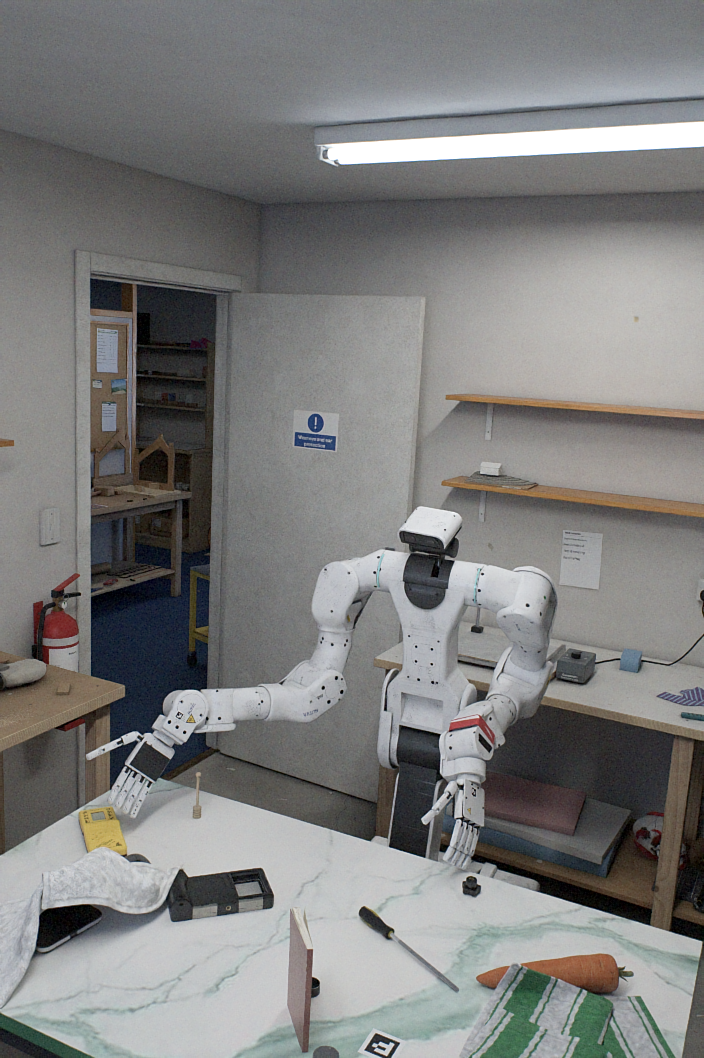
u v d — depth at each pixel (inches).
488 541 142.38
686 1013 61.03
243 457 152.19
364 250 145.06
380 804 130.76
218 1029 57.42
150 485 257.39
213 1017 58.41
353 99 85.19
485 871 102.81
